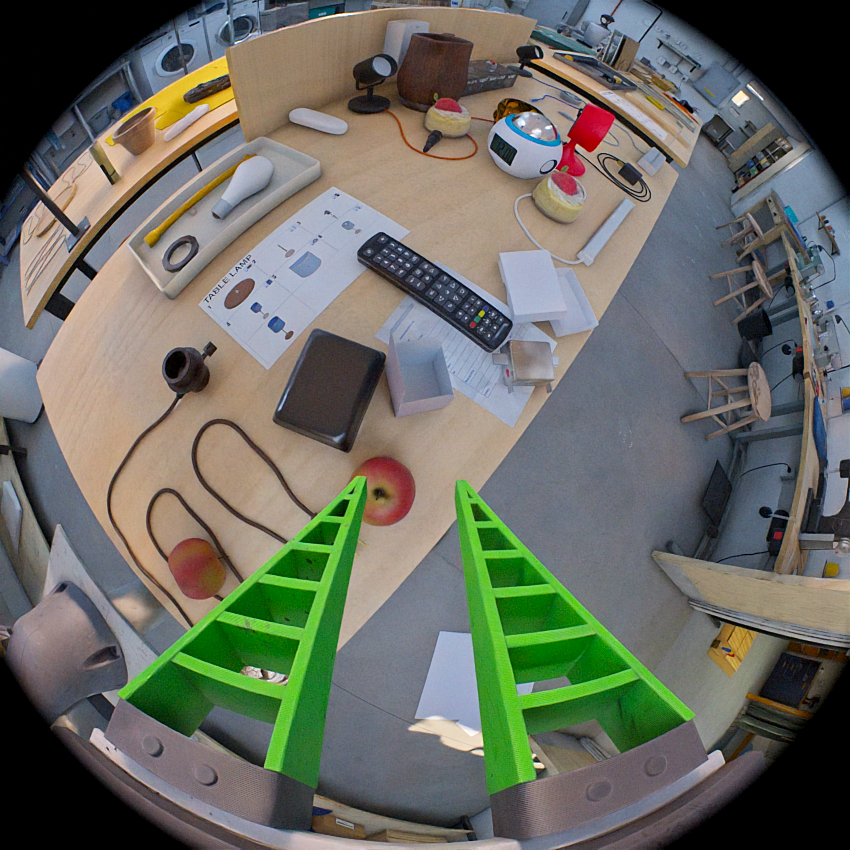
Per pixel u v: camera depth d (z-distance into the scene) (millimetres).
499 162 390
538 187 388
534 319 363
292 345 331
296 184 337
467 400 355
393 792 954
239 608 62
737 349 1696
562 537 1261
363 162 376
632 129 593
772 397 1511
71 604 247
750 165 2193
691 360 1538
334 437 285
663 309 1541
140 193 362
